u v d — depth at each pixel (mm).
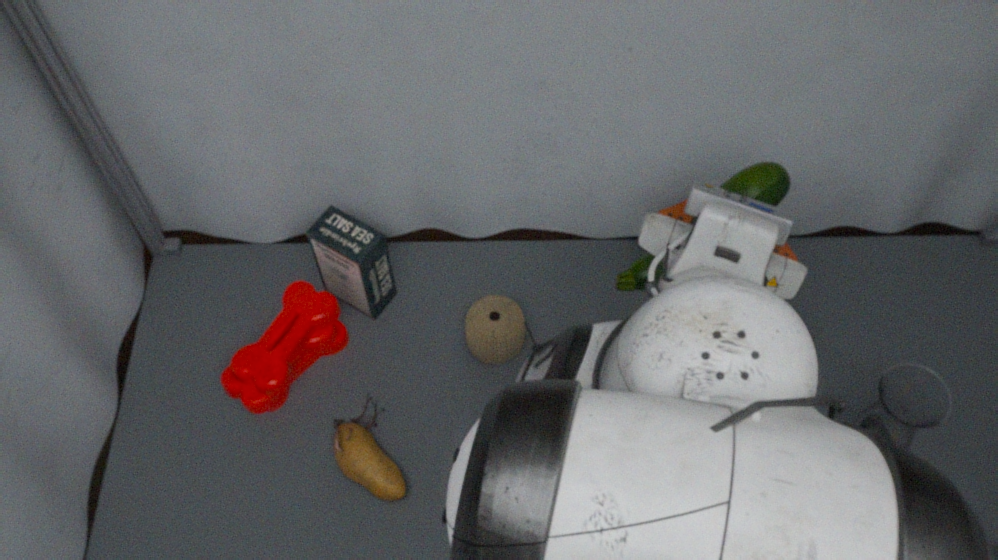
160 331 1217
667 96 1066
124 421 1150
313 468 1117
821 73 1034
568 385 390
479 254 1278
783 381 426
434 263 1270
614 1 945
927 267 1262
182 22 961
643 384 442
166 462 1122
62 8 946
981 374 1177
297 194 1223
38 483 971
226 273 1264
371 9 958
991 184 1209
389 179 1195
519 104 1089
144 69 1018
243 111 1077
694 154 1160
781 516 344
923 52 1014
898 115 1099
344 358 1195
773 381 425
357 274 1136
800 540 340
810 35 988
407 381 1177
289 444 1133
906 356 1191
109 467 1119
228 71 1023
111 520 1085
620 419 370
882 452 380
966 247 1279
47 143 996
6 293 912
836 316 1223
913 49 1011
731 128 1120
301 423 1148
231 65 1017
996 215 1264
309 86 1044
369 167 1168
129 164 1171
